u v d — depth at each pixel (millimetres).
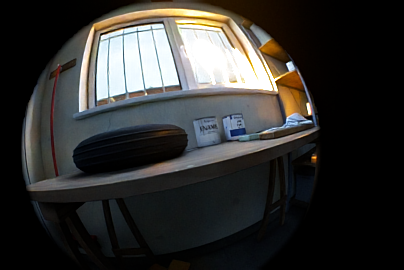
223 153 257
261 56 867
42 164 675
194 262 739
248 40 881
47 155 693
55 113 702
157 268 477
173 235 791
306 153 913
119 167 309
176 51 946
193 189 805
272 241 637
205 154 306
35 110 594
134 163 312
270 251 543
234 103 840
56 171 635
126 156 291
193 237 806
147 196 775
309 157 768
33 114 571
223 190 828
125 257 751
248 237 834
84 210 726
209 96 820
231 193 835
